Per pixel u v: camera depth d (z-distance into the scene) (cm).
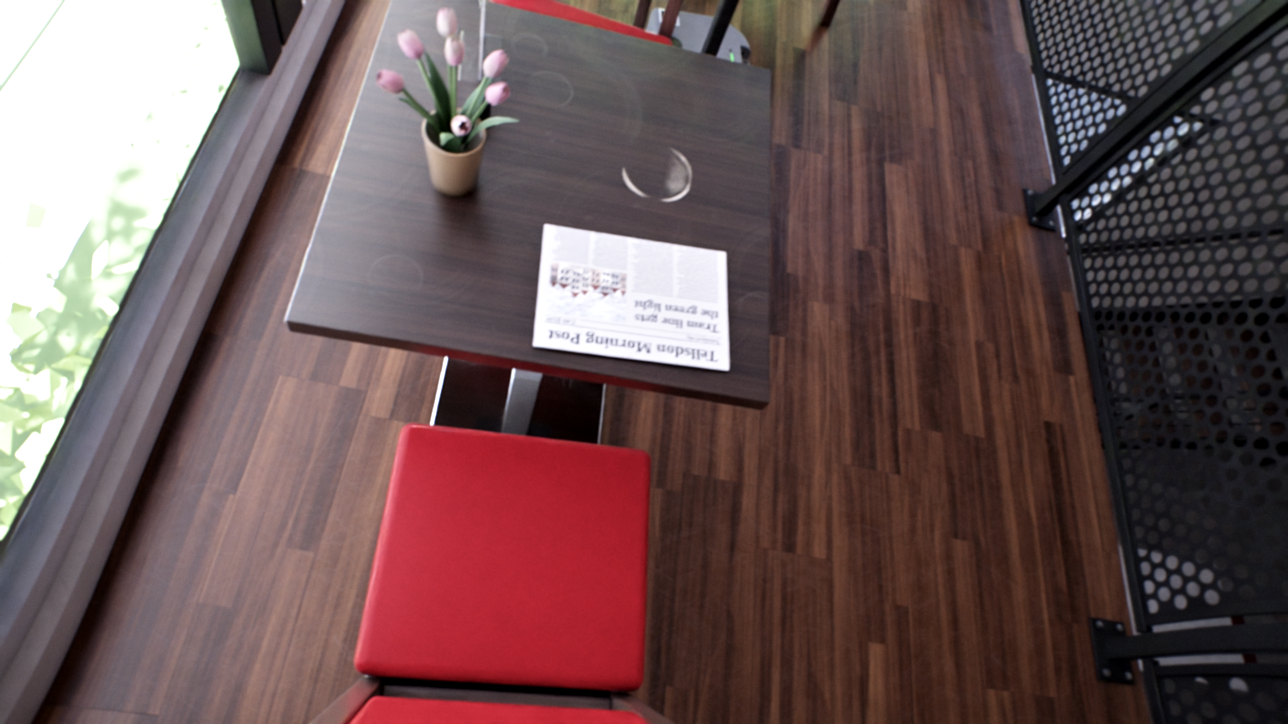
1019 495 197.9
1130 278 202.0
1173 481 176.3
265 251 181.1
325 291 100.0
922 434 199.5
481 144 103.4
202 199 167.9
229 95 181.2
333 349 174.2
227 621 146.0
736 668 163.2
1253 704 151.1
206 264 167.9
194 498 154.2
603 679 111.5
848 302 213.3
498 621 111.2
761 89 134.9
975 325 219.7
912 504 189.9
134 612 143.1
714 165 124.8
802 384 198.2
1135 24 331.0
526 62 125.3
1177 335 507.9
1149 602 488.2
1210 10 194.9
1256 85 177.6
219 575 149.1
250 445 161.1
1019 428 207.2
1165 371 184.8
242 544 152.5
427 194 110.0
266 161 186.8
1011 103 267.9
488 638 110.1
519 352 102.3
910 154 244.9
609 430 180.4
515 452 122.9
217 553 150.8
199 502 154.1
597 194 116.9
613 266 111.0
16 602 128.0
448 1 127.4
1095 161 221.6
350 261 102.6
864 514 185.7
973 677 173.9
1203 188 184.3
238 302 174.1
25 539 132.2
